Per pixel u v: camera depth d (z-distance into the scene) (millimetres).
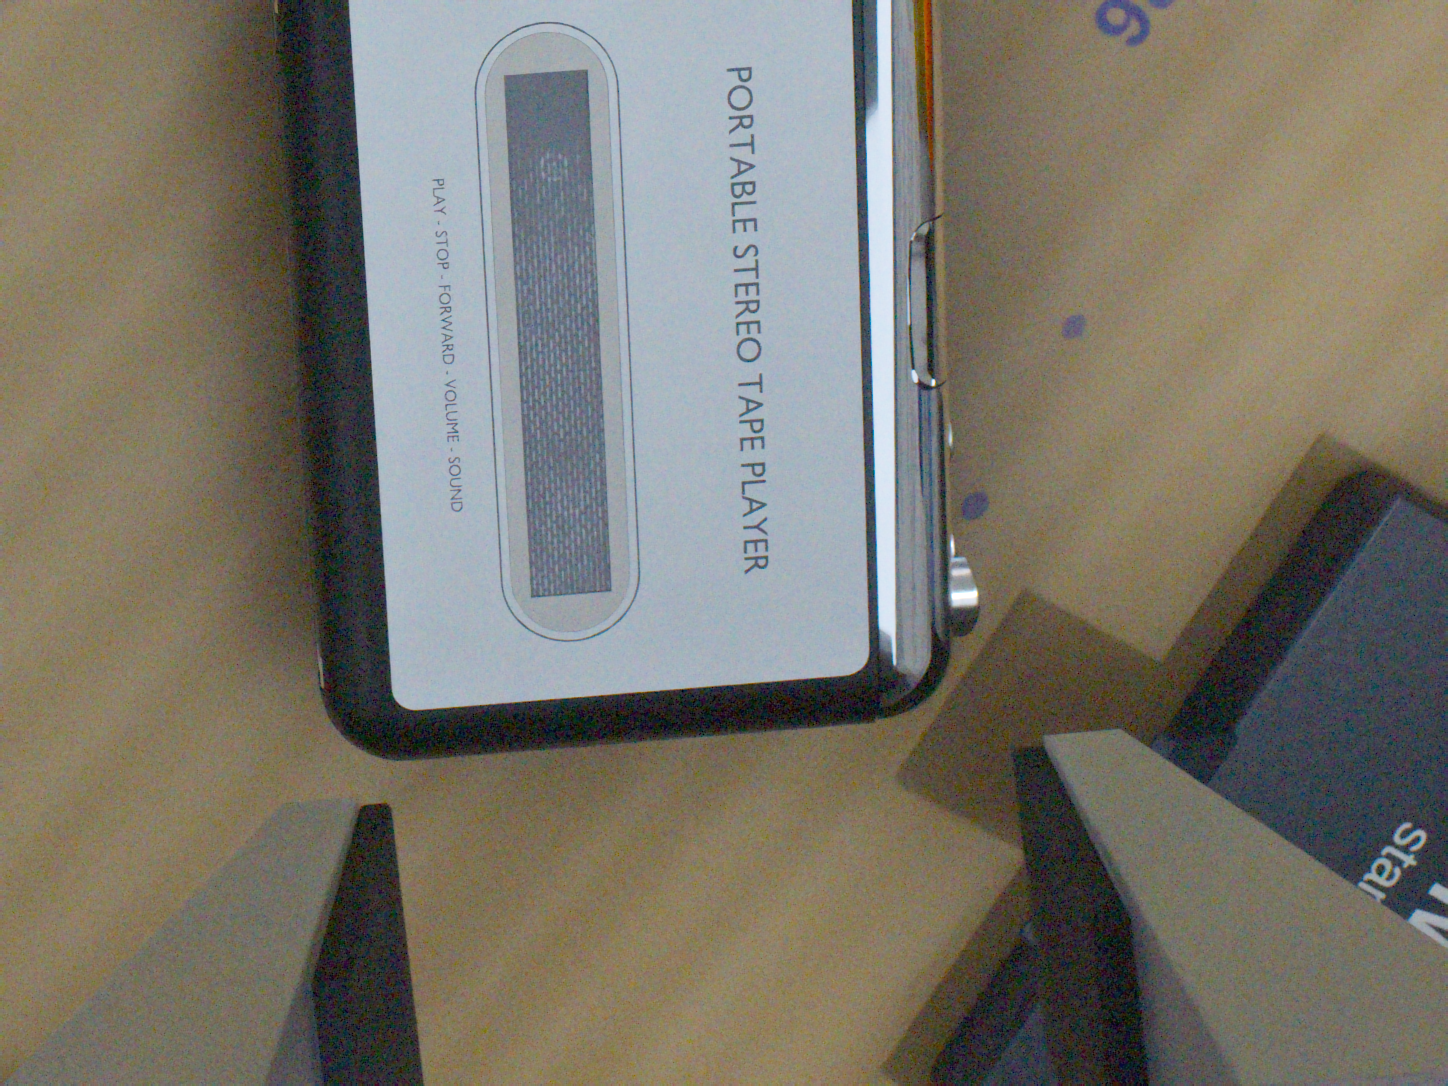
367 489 381
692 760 419
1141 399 411
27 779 415
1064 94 402
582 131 373
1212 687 414
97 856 418
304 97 372
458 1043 427
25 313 402
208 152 398
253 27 395
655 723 391
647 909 424
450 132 372
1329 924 149
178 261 401
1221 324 410
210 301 402
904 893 425
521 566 384
